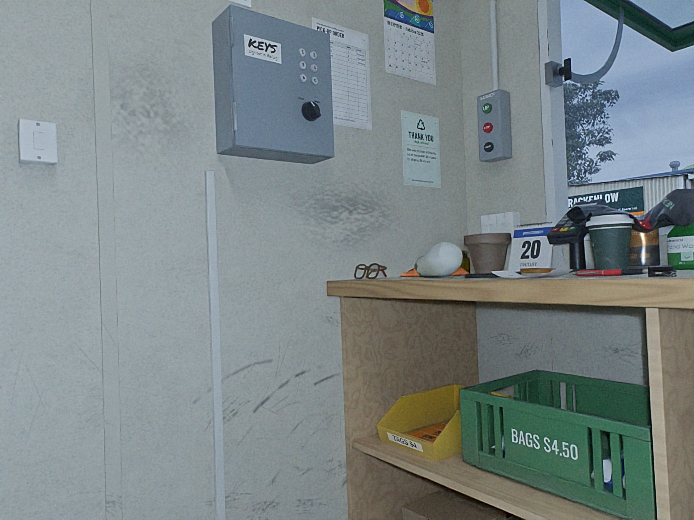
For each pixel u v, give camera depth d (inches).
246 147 44.43
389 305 57.32
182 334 44.12
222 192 46.78
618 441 35.52
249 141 44.23
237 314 47.22
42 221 38.25
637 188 443.89
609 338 52.89
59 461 38.36
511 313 62.02
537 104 58.78
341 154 55.07
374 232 57.43
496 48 62.31
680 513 30.37
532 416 40.70
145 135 42.90
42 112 38.52
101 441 40.08
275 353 49.42
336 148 54.70
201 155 45.73
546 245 55.21
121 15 42.15
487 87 64.15
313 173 52.81
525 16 59.82
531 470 40.57
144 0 43.30
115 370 40.70
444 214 64.41
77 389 39.22
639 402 45.00
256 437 47.91
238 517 46.58
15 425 36.82
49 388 38.13
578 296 31.78
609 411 47.05
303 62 47.63
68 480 38.67
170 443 43.20
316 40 48.84
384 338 56.70
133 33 42.66
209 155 46.17
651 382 30.17
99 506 39.85
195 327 44.82
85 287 39.78
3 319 36.61
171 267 43.77
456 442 48.60
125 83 42.12
